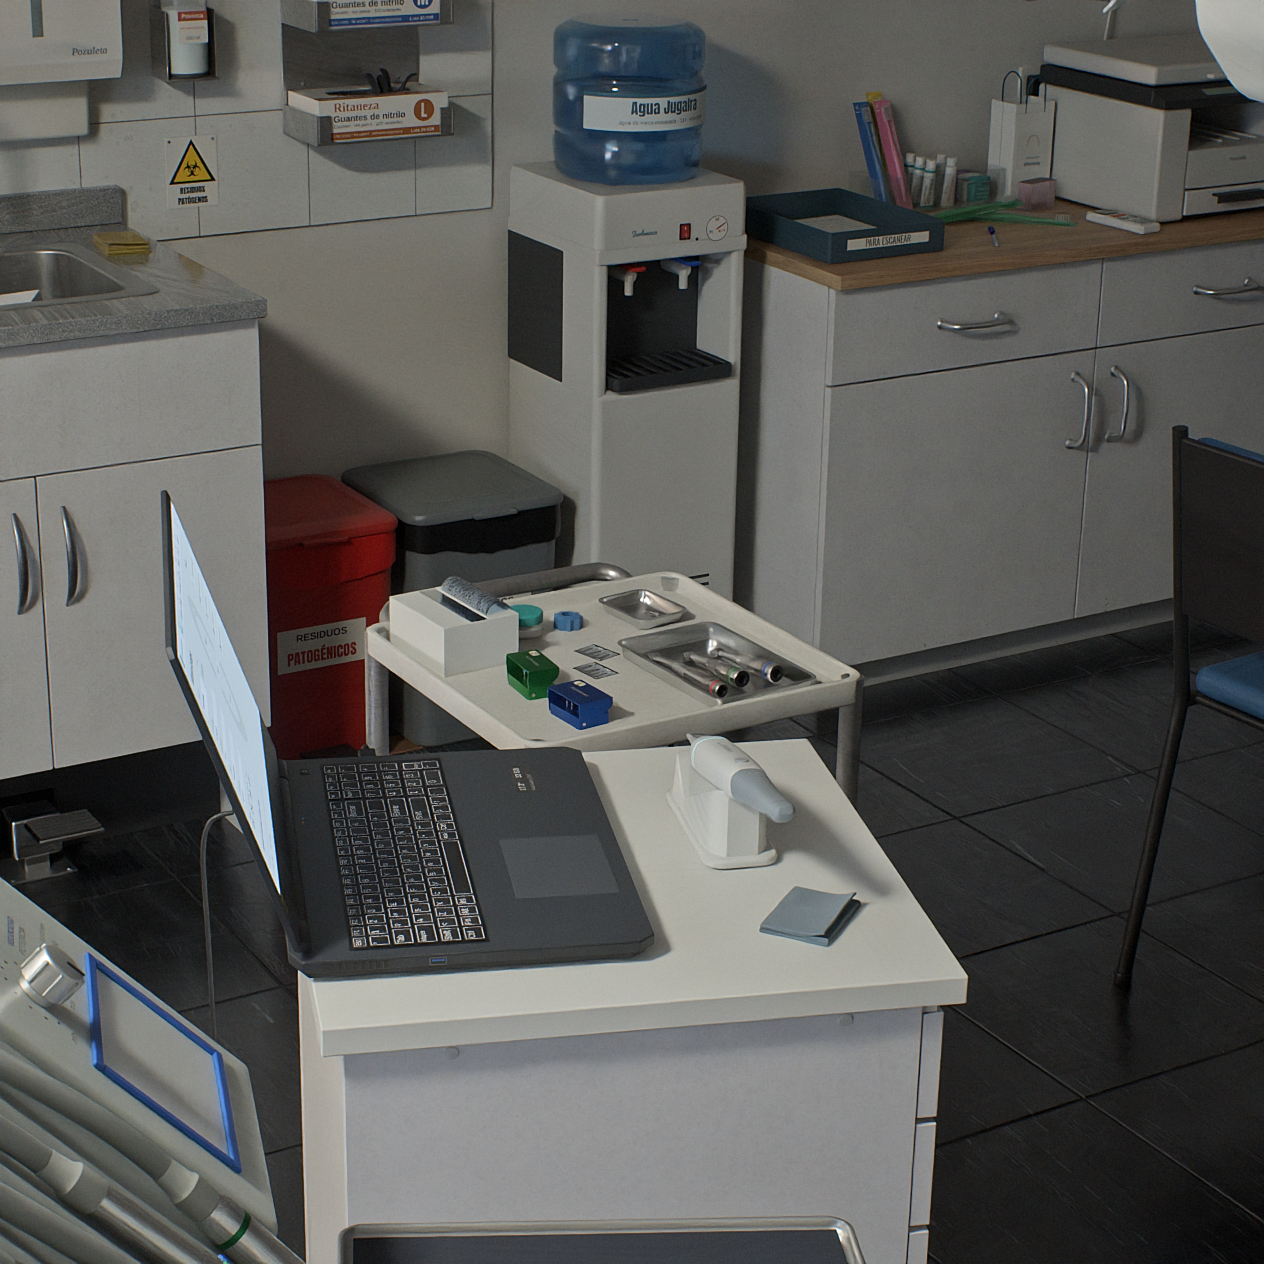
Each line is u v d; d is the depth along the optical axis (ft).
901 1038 7.047
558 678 9.098
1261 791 14.672
